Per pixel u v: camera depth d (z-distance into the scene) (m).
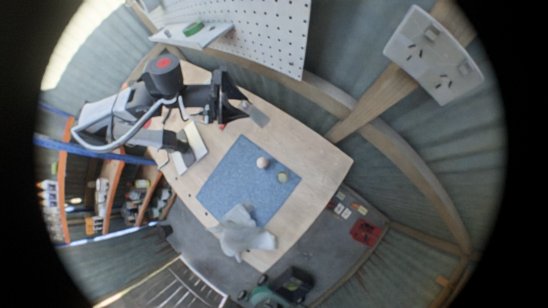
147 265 0.725
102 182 0.441
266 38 0.193
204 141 0.522
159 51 0.610
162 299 0.497
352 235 0.994
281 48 0.200
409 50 0.065
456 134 0.097
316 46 0.236
